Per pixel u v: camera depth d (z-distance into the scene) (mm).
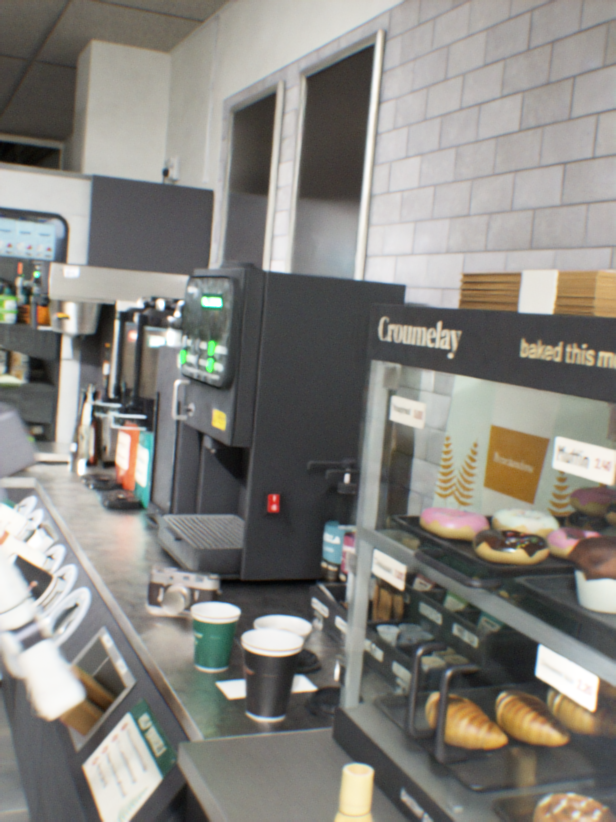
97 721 1642
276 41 3194
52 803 2348
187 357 2274
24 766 2833
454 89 2109
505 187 1912
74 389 3671
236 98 3526
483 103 2009
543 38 1819
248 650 1405
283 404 2057
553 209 1771
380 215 2412
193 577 1846
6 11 4020
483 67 2015
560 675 911
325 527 2068
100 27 4140
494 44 1971
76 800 2065
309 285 2047
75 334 3407
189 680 1535
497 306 1220
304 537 2111
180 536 2153
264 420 2045
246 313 2003
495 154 1958
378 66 2428
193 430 2392
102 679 1783
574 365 913
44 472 3156
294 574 2113
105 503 2703
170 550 2234
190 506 2412
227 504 2406
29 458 408
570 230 1720
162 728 1473
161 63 4477
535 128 1838
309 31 2930
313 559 2125
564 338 928
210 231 3743
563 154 1747
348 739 1320
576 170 1712
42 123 6698
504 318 1022
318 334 2068
